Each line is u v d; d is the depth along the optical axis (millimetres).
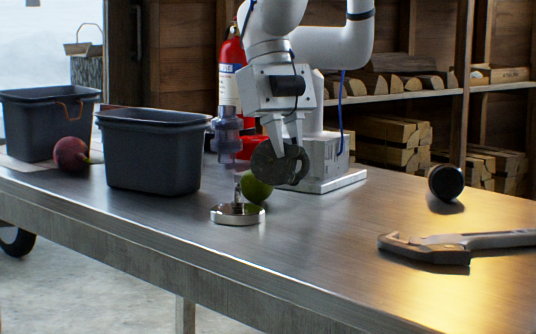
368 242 1528
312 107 1689
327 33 1889
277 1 1615
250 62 1672
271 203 1781
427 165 4867
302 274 1357
